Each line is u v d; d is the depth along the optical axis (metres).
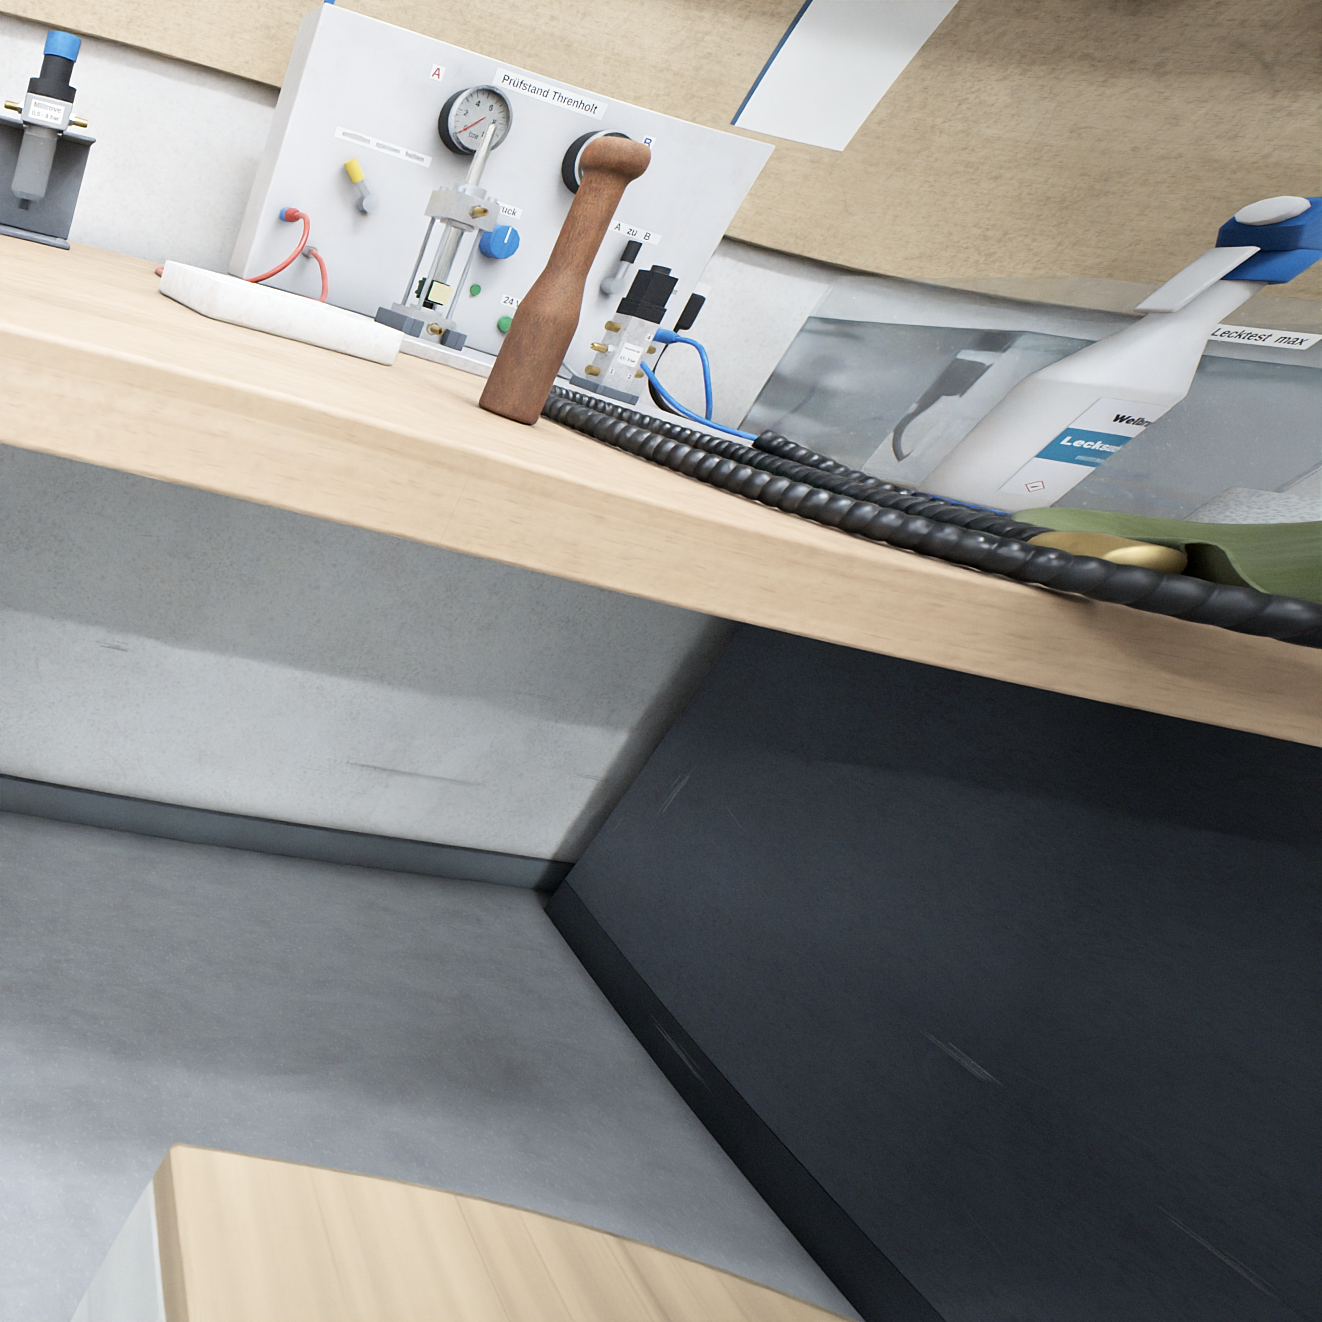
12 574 1.157
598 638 1.194
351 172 0.764
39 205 0.778
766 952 0.995
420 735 1.267
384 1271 0.149
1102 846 0.784
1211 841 0.743
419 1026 1.069
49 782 1.305
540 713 1.251
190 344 0.315
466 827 1.349
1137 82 0.882
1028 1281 0.802
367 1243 0.153
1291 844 0.718
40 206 0.778
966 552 0.292
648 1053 1.110
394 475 0.270
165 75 0.899
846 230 0.934
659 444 0.375
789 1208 0.944
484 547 0.281
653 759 1.207
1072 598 0.287
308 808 1.327
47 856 1.241
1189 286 0.606
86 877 1.217
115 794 1.312
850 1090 0.906
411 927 1.250
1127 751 0.781
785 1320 0.164
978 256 0.947
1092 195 0.924
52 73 0.688
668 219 0.787
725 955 1.039
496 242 0.779
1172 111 0.894
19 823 1.296
